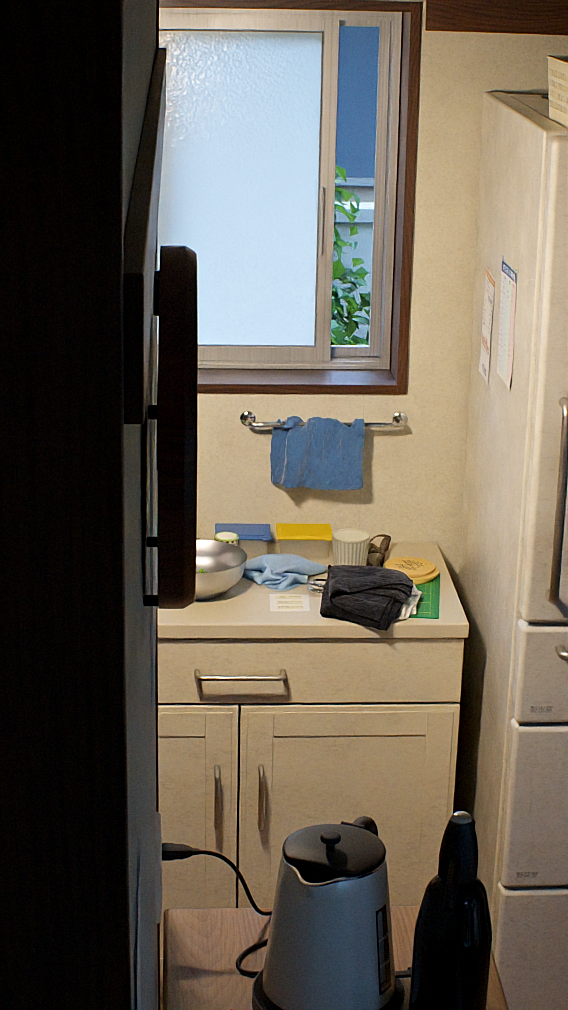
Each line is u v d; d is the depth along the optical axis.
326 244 3.697
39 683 0.841
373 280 3.774
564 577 3.082
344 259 6.855
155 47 1.980
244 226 3.682
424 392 3.696
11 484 0.808
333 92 3.595
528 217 3.035
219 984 2.162
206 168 3.639
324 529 3.698
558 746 3.190
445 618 3.397
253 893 3.550
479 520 3.544
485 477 3.475
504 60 3.481
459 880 1.930
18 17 0.741
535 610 3.099
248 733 3.433
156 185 1.218
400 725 3.444
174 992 2.144
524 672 3.139
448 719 3.446
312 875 2.134
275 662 3.391
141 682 1.384
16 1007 0.900
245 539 3.649
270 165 3.643
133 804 1.116
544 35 3.469
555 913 3.305
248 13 3.533
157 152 1.257
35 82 0.751
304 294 3.735
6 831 0.866
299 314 3.749
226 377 3.706
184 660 3.380
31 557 0.820
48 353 0.790
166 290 1.384
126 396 0.814
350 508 3.770
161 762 3.447
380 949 2.046
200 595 3.431
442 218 3.579
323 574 3.604
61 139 0.759
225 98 3.594
